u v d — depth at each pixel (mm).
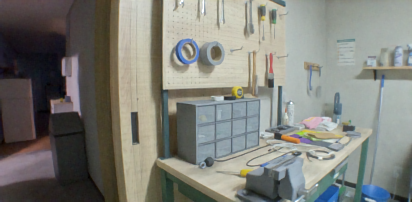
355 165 2267
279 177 571
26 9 3052
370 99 2123
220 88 1299
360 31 2142
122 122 936
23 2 2770
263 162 973
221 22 1111
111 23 1036
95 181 2328
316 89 2305
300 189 590
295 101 2000
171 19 965
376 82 2066
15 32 4421
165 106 1007
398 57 1809
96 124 1998
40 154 3329
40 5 2939
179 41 965
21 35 4744
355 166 2267
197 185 793
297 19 1951
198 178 818
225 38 1188
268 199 629
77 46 2666
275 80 1527
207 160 922
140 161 1002
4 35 4643
